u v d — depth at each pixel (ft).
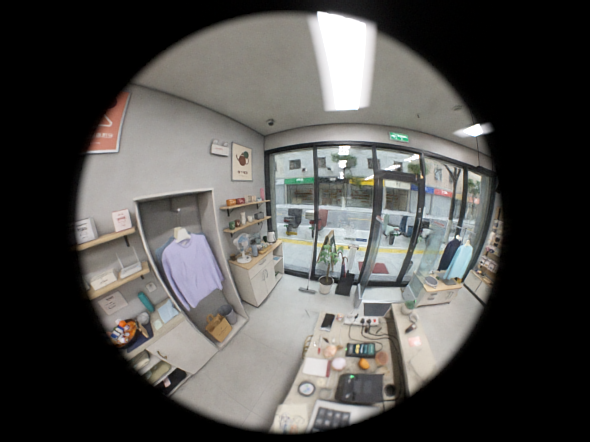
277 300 5.894
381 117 3.089
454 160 1.951
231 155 4.488
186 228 3.093
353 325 1.847
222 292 4.462
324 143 5.284
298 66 1.453
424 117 1.693
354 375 0.629
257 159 6.253
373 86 1.606
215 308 3.927
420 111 1.556
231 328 3.570
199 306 3.204
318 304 5.448
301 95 2.802
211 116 2.945
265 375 1.853
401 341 0.788
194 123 2.463
